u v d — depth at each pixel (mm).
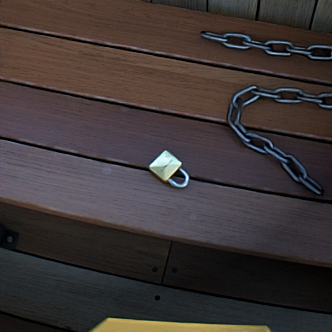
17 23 1299
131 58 1242
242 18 1266
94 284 1476
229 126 1162
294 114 1160
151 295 1453
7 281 1494
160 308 1436
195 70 1219
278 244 1049
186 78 1213
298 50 1196
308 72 1197
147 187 1120
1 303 1468
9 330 1435
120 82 1221
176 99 1195
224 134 1154
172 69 1224
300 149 1127
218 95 1191
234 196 1098
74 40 1282
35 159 1161
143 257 1499
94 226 1546
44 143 1175
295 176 1096
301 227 1059
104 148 1161
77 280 1484
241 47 1226
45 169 1151
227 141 1147
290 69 1203
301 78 1194
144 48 1250
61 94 1219
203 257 1486
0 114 1209
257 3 1278
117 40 1263
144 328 753
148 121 1179
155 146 1155
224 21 1263
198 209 1093
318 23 1276
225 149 1141
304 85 1185
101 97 1210
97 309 1446
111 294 1462
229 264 1472
